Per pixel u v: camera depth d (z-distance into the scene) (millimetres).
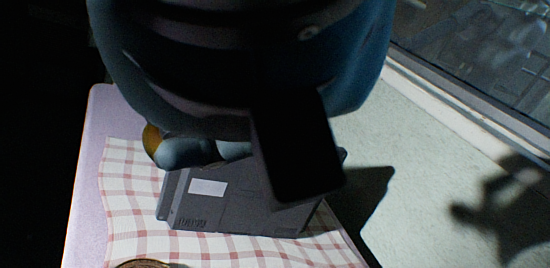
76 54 2022
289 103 68
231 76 67
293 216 438
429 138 478
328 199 663
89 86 2436
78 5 2051
